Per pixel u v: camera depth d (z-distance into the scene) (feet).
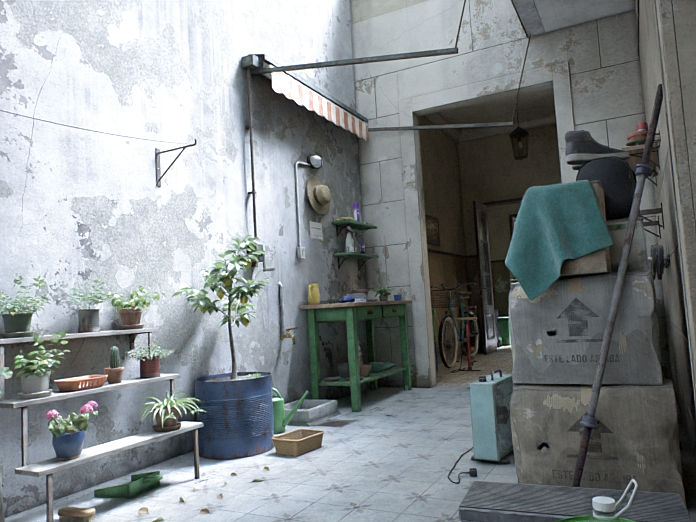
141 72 10.985
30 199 8.732
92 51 10.003
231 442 10.561
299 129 16.123
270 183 14.590
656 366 7.032
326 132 17.563
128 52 10.737
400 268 18.639
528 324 7.765
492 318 29.210
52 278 8.945
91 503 8.409
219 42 13.221
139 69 10.946
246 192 13.647
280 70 13.796
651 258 10.654
